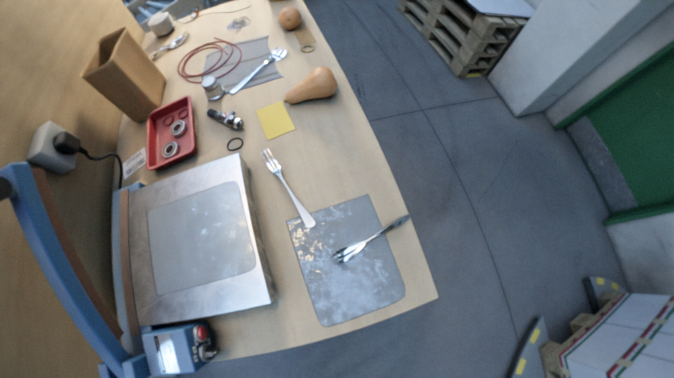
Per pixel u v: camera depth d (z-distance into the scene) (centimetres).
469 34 130.1
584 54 81.0
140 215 34.4
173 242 32.8
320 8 198.0
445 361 97.8
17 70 20.3
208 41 57.3
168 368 24.0
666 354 39.0
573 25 79.0
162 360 24.4
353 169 41.9
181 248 32.5
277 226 38.7
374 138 44.0
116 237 33.2
